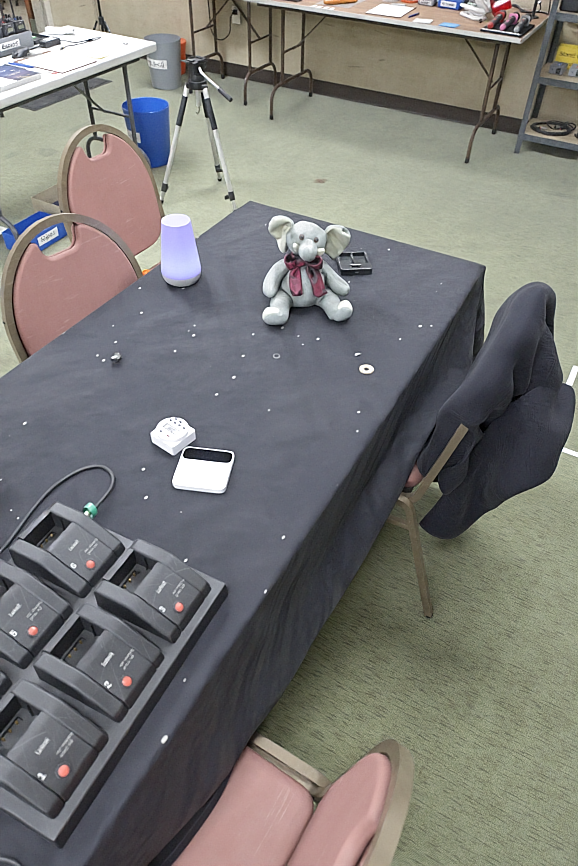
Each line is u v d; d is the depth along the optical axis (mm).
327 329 1568
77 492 1184
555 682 1719
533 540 2050
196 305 1628
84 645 925
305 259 1506
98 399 1367
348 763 1562
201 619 975
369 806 695
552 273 3230
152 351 1489
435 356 1625
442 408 1407
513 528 2083
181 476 1203
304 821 1059
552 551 2022
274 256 1811
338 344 1525
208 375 1432
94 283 1666
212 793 1027
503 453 1477
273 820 1051
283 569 1077
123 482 1204
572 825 1478
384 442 1447
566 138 4198
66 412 1336
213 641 978
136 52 3266
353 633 1806
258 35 4773
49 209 3363
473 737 1613
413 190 3883
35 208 3412
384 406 1367
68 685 851
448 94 4654
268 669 1165
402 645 1784
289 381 1424
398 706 1663
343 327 1575
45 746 803
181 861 1008
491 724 1636
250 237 1886
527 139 4255
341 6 4035
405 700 1675
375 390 1406
